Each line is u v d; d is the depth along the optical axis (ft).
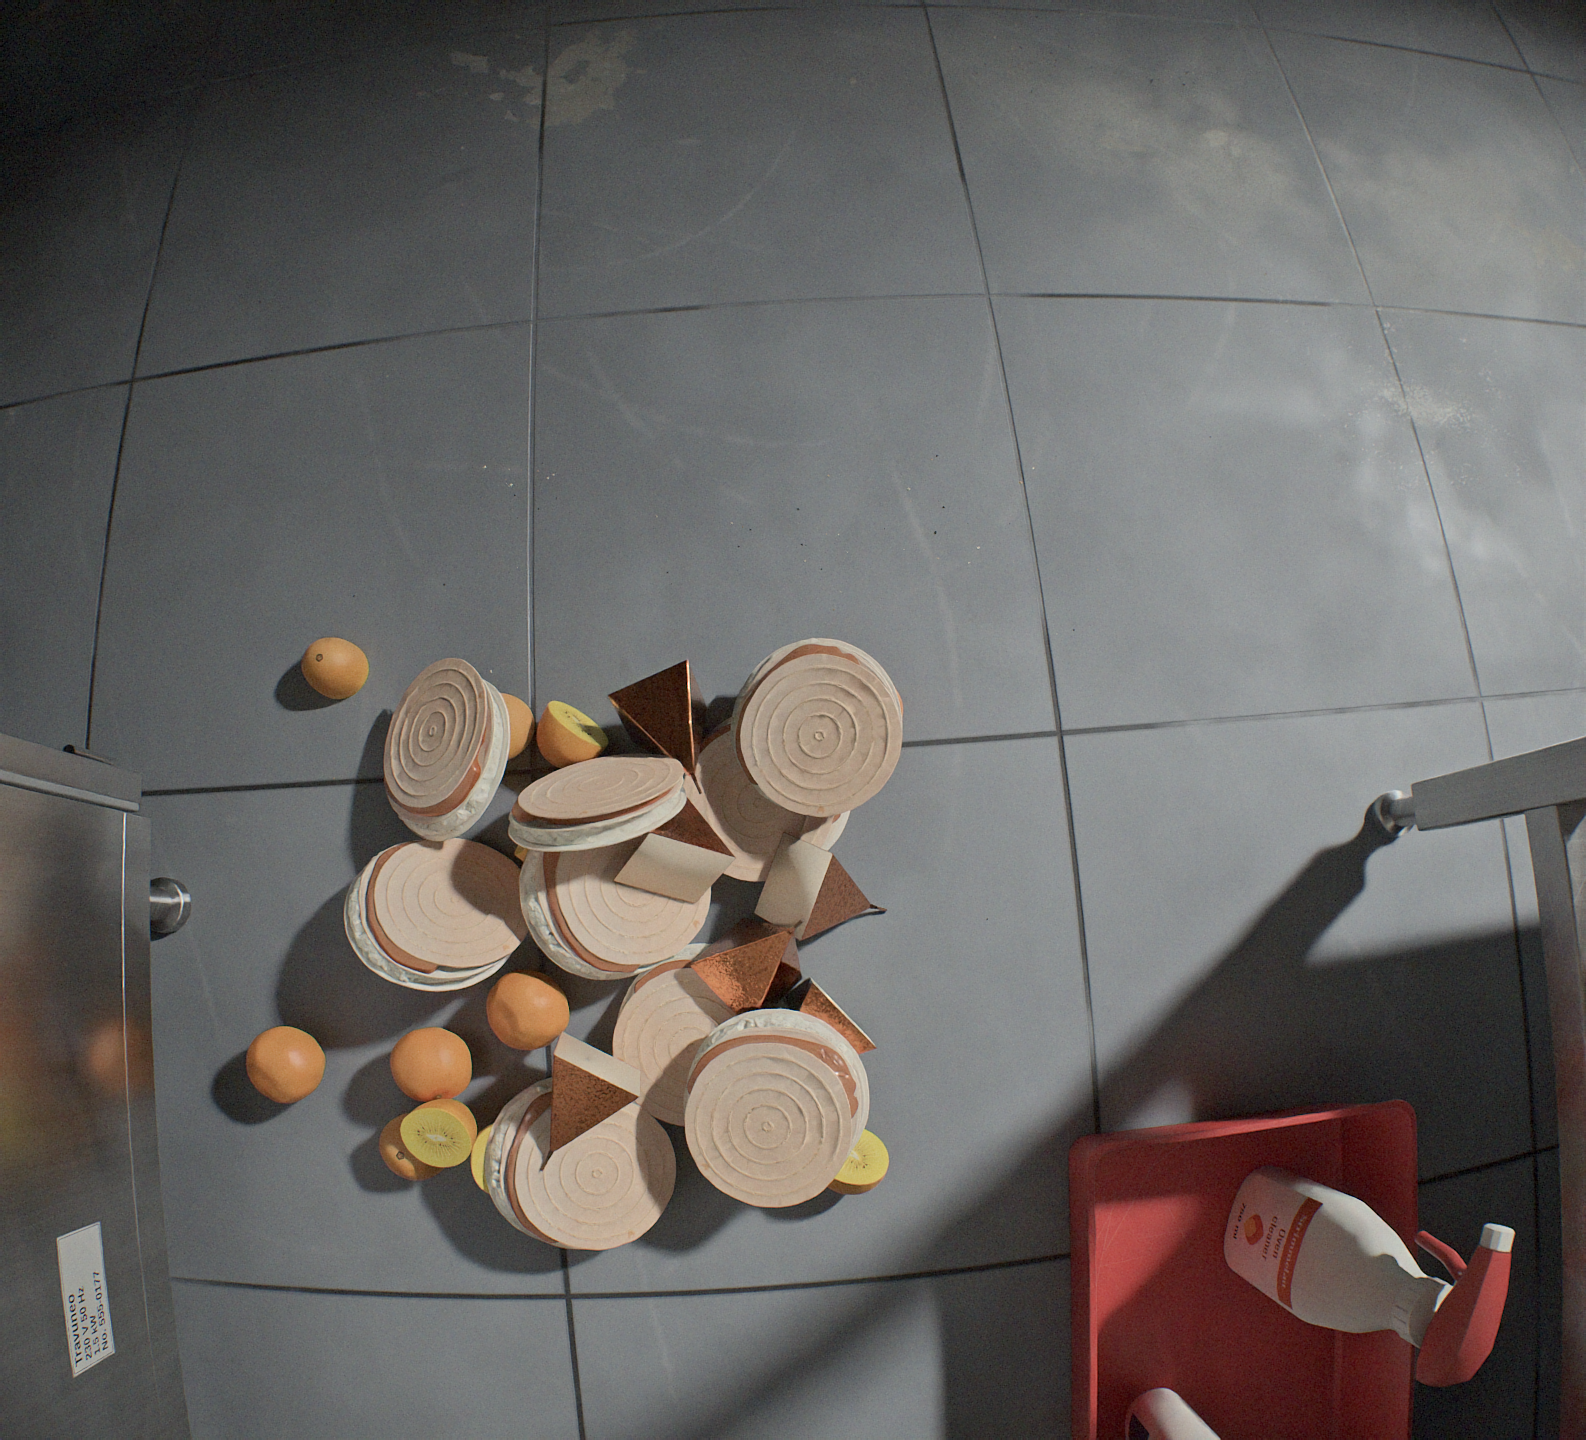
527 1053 2.363
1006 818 2.494
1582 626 2.623
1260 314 2.832
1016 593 2.623
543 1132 2.161
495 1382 2.177
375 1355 2.184
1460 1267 1.473
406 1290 2.225
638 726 2.350
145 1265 1.834
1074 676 2.575
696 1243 2.266
